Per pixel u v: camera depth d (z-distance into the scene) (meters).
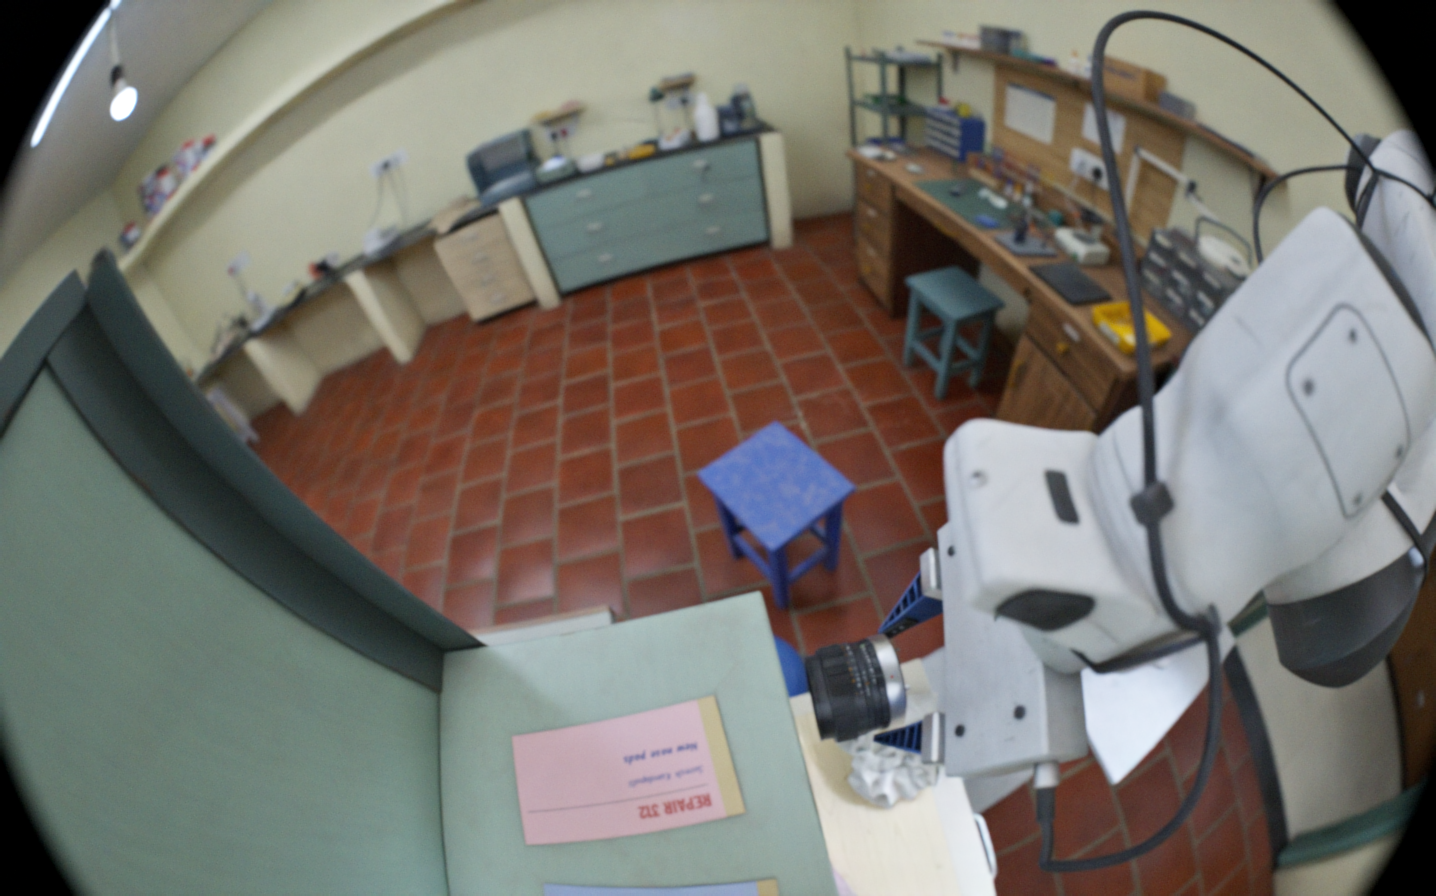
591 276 2.907
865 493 1.724
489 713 0.219
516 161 2.468
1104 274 1.106
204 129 1.302
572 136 2.501
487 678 0.232
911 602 0.275
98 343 0.052
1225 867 0.515
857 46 2.259
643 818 0.179
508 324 2.956
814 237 3.028
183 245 1.823
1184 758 0.854
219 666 0.095
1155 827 0.759
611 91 2.325
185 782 0.058
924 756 0.194
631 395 2.263
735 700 0.211
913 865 0.364
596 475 1.984
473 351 2.833
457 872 0.162
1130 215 1.079
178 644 0.079
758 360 2.275
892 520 1.637
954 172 1.641
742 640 0.229
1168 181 0.849
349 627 0.174
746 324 2.476
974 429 0.148
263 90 1.398
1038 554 0.115
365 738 0.159
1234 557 0.082
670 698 0.216
